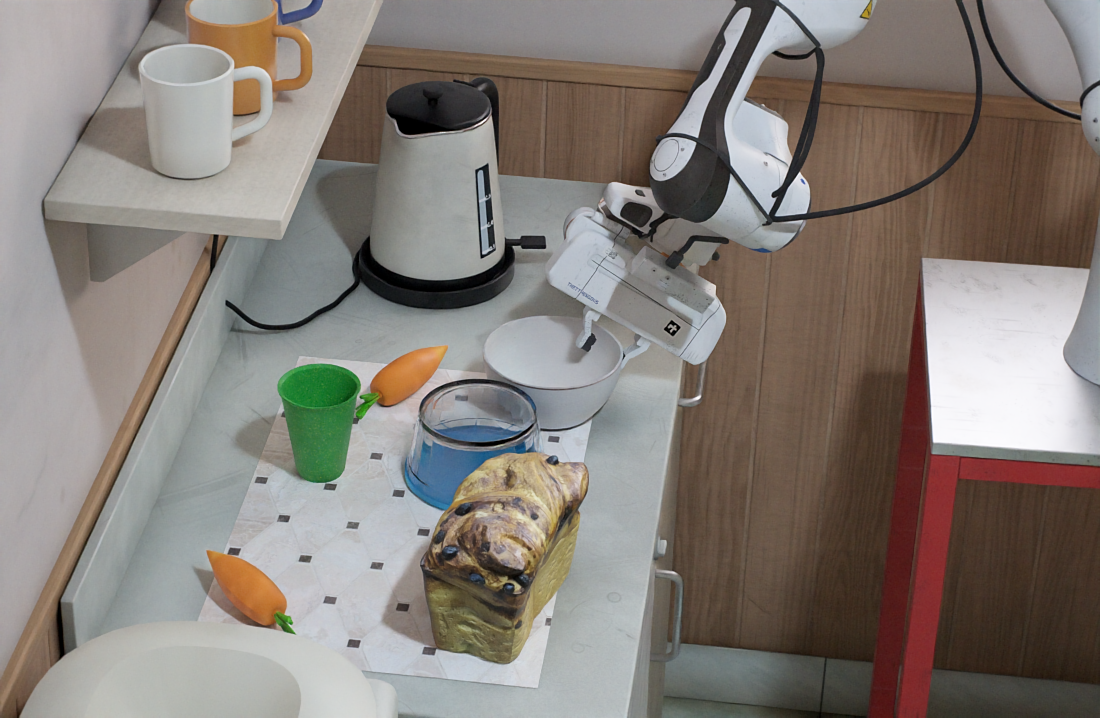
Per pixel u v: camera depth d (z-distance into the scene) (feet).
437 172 9.913
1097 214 11.273
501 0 11.123
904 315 11.637
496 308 10.151
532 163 11.469
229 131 7.778
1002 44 10.957
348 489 9.109
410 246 10.056
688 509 12.301
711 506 12.277
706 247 9.395
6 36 7.199
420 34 11.249
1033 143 11.138
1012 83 11.041
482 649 8.325
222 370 9.724
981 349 9.973
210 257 9.764
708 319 9.539
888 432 11.956
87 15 7.973
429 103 9.945
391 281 10.173
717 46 9.116
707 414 12.021
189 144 7.701
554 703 8.189
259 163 7.875
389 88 11.371
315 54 8.502
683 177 8.893
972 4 10.882
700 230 9.347
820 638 12.591
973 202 11.313
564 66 11.203
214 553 8.590
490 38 11.219
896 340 11.706
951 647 12.535
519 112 11.350
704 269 11.637
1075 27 9.294
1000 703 12.659
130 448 8.763
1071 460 9.427
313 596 8.599
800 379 11.868
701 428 12.064
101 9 8.122
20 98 7.377
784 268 11.587
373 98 11.399
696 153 8.888
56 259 7.878
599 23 11.124
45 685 7.568
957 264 10.504
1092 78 9.196
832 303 11.649
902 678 10.000
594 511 9.050
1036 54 10.962
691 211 8.949
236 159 7.891
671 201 8.954
